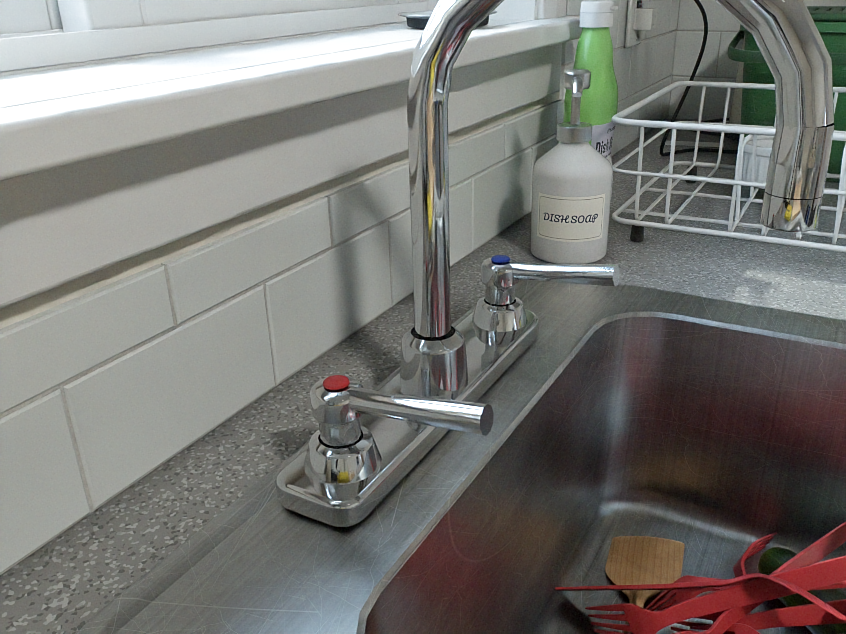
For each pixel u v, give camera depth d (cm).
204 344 45.6
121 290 39.6
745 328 59.0
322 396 38.3
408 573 37.3
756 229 81.3
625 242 78.5
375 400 37.6
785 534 62.1
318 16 67.9
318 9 69.0
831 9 96.7
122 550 37.9
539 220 72.5
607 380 62.9
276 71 42.5
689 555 62.1
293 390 52.1
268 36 62.9
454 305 64.7
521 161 83.6
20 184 33.0
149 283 41.1
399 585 36.6
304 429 47.6
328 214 54.3
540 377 52.5
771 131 67.2
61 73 44.5
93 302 38.2
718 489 64.0
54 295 36.8
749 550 58.8
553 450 54.3
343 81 47.3
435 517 39.4
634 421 65.1
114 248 38.0
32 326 35.5
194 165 41.6
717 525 64.6
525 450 49.4
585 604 57.6
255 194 46.3
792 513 61.5
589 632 55.2
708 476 64.1
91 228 36.6
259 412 49.6
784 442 60.1
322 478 39.4
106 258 37.7
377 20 75.9
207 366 46.2
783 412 59.4
